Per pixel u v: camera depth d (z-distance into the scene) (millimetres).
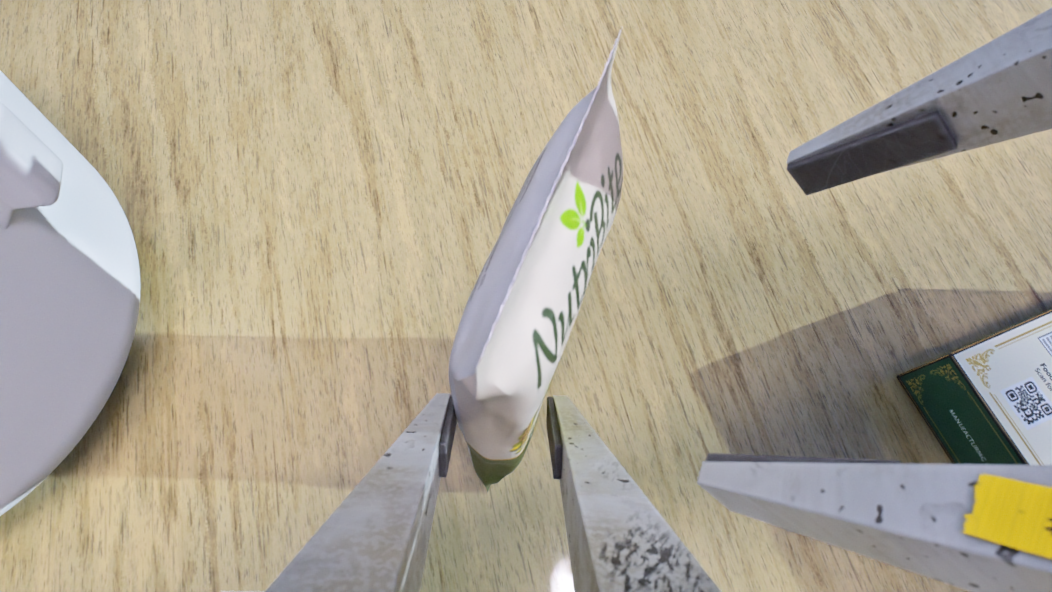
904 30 393
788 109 361
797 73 373
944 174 348
